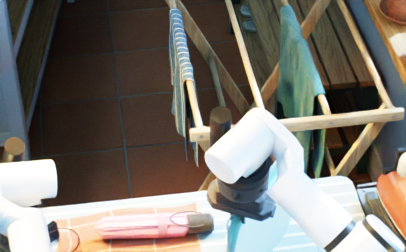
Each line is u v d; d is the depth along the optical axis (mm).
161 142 3571
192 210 2058
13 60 3070
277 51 3241
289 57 2522
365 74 3140
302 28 2749
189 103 2474
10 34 3021
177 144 3562
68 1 4297
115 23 4175
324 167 3460
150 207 2063
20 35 3196
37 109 3725
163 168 3462
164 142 3571
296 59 2482
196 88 3821
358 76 3132
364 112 2220
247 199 1614
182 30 2489
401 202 1988
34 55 3564
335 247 1501
